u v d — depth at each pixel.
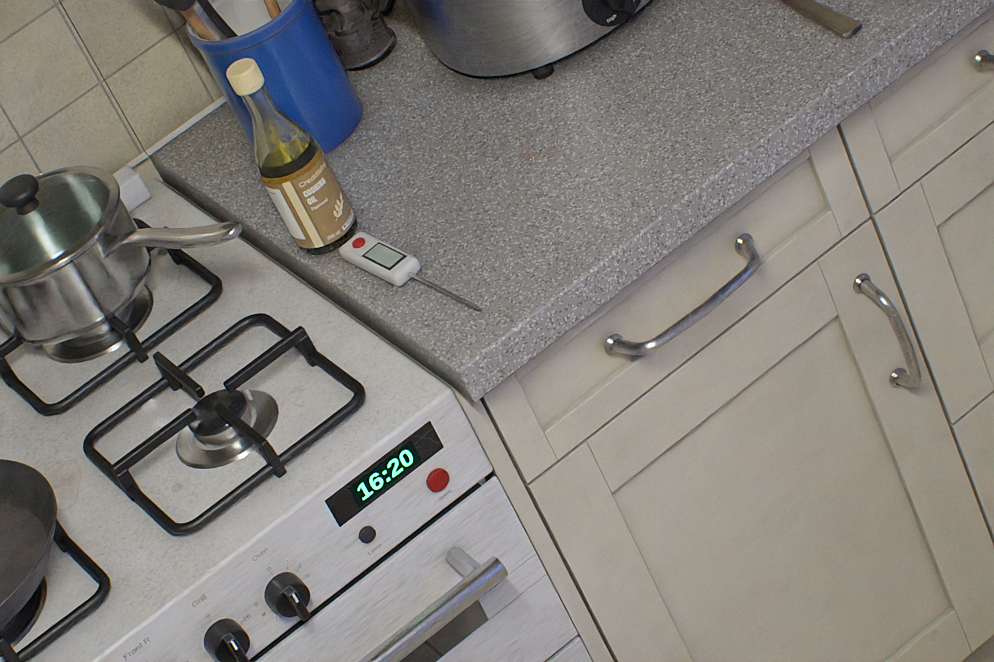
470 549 2.520
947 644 2.973
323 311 2.609
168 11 2.848
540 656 2.616
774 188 2.613
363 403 2.479
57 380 2.685
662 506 2.684
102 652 2.353
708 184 2.503
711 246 2.597
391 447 2.436
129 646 2.362
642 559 2.685
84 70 2.821
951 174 2.720
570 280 2.466
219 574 2.386
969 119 2.706
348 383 2.483
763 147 2.522
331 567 2.449
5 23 2.755
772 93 2.567
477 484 2.520
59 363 2.706
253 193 2.766
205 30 2.705
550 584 2.589
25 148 2.817
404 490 2.462
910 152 2.680
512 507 2.530
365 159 2.737
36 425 2.641
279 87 2.715
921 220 2.721
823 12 2.625
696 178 2.511
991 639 3.112
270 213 2.727
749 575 2.784
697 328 2.614
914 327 2.774
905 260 2.729
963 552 2.933
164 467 2.517
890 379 2.776
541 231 2.538
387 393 2.478
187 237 2.559
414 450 2.450
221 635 2.386
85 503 2.520
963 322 2.805
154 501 2.484
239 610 2.412
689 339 2.614
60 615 2.411
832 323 2.718
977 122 2.713
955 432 2.859
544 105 2.692
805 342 2.708
